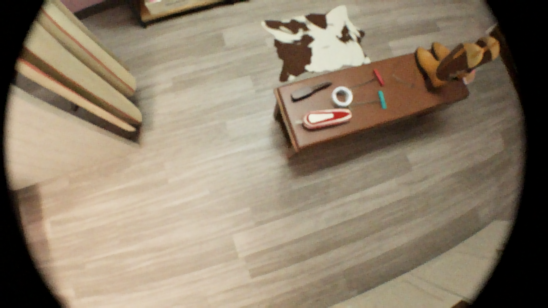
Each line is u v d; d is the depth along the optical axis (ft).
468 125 5.665
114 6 5.907
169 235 4.776
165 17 5.910
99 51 3.591
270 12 6.075
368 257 4.860
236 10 6.042
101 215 4.778
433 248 4.947
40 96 5.288
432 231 5.032
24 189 4.762
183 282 4.584
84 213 4.762
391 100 4.012
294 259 4.793
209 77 5.584
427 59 3.965
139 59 5.612
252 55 5.765
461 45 3.093
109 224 4.748
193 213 4.899
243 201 5.001
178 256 4.694
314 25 6.035
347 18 6.147
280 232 4.899
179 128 5.280
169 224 4.824
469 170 5.396
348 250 4.877
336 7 6.212
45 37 2.231
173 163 5.105
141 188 4.953
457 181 5.319
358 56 5.895
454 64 3.303
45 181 4.849
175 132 5.256
